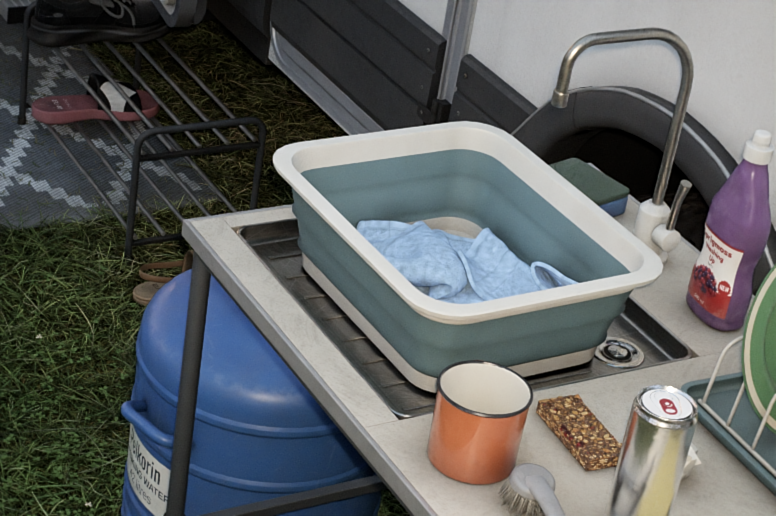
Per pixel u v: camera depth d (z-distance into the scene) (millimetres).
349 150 2005
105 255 3358
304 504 2303
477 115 2724
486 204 2086
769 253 2193
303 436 2372
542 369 1878
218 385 2353
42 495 2785
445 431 1654
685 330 1963
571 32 2519
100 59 4158
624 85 2433
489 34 2697
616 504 1603
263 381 2352
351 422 1729
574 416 1763
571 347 1876
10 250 3395
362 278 1854
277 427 2360
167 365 2390
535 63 2605
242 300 1905
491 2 2680
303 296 1949
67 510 2730
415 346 1795
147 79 4095
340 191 2020
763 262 2197
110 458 2862
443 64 2799
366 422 1729
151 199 3630
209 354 2379
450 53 2781
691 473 1734
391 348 1849
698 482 1723
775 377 1776
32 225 3440
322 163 1993
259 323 1876
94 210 3560
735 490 1721
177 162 3781
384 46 2914
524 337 1820
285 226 2046
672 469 1569
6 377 3017
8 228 3401
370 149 2020
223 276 1938
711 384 1817
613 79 2452
